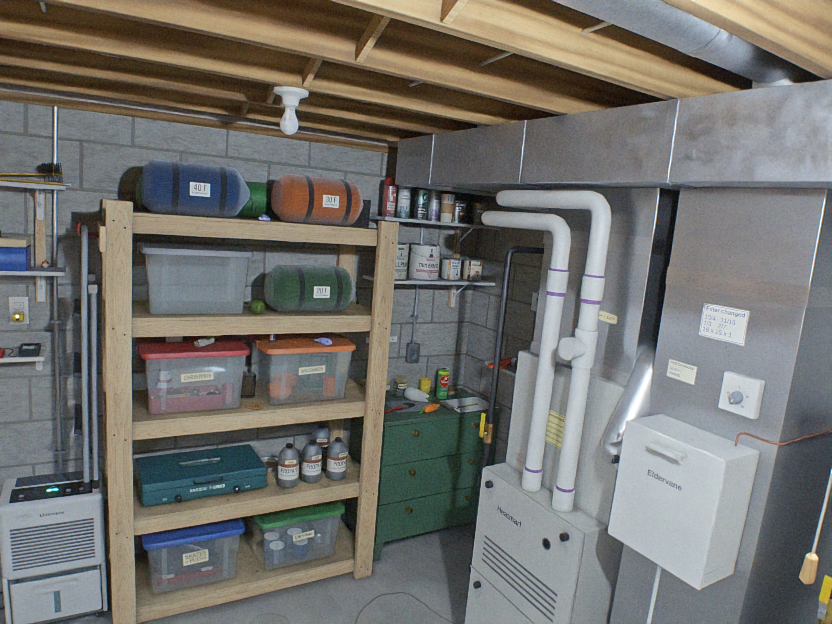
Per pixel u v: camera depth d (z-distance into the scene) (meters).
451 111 2.074
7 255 2.126
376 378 2.720
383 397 2.759
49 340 2.427
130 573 2.290
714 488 1.365
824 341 1.416
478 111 2.133
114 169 2.437
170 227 2.173
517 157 2.022
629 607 1.776
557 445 2.023
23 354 2.236
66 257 2.405
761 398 1.417
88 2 1.132
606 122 1.681
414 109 1.999
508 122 2.211
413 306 3.343
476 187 2.484
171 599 2.445
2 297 2.308
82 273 2.054
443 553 3.179
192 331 2.286
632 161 1.604
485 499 2.199
